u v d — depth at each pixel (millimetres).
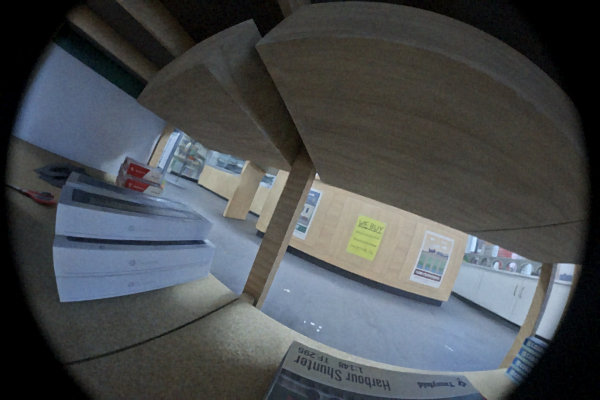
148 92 228
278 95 284
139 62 326
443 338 455
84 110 297
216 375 104
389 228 1343
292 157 445
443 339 445
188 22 210
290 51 97
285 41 88
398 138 149
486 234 233
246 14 199
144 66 357
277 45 94
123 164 395
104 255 105
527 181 58
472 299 1047
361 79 101
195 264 289
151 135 786
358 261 1356
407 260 1210
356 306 814
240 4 172
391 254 1276
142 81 540
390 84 92
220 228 1406
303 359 144
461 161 117
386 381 105
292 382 101
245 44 162
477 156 95
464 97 61
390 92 100
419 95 86
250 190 2343
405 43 56
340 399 81
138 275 160
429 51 51
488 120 59
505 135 54
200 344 143
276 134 332
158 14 143
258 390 103
